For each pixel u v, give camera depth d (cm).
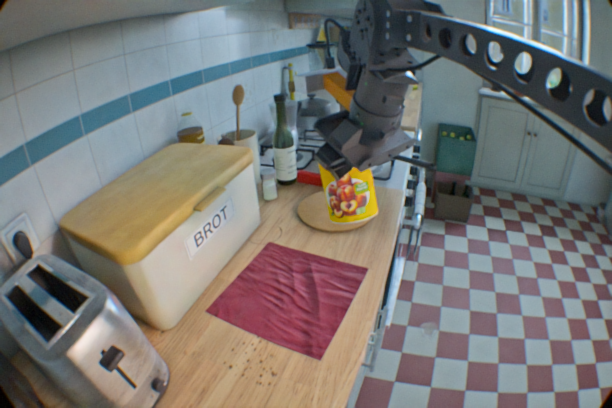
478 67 17.4
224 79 100.2
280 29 129.8
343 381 40.6
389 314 134.5
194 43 82.1
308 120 128.7
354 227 72.6
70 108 49.8
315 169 107.4
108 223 45.1
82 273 34.5
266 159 117.1
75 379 23.2
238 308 54.0
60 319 26.9
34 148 43.0
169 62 74.9
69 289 33.3
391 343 141.0
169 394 37.8
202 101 92.0
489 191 261.3
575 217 212.3
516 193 254.8
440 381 117.6
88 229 43.7
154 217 46.2
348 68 36.6
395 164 108.3
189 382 40.1
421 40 22.9
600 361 95.2
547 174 231.6
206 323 50.9
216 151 68.9
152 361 35.9
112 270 43.3
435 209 227.9
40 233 46.4
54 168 48.6
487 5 196.4
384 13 24.9
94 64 52.7
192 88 86.1
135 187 55.9
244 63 109.2
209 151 69.2
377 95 33.6
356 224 73.3
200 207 51.3
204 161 64.3
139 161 72.3
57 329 30.4
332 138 38.4
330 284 58.5
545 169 230.5
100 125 58.5
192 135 78.9
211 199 53.5
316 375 41.8
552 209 227.2
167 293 47.3
